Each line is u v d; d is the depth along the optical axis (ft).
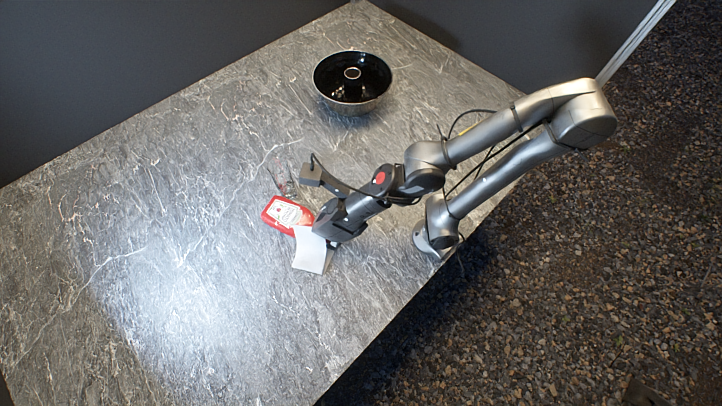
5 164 2.605
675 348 4.611
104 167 2.824
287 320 2.224
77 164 2.835
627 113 7.025
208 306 2.257
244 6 3.219
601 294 5.011
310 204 2.683
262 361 2.093
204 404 1.965
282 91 3.344
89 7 2.353
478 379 4.406
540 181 6.089
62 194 2.679
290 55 3.637
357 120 3.163
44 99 2.518
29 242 2.460
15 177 2.721
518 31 3.034
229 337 2.160
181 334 2.162
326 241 2.441
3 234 2.487
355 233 2.119
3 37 2.121
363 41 3.793
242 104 3.239
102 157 2.878
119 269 2.373
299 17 3.791
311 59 3.609
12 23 2.110
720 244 5.475
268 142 3.002
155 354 2.096
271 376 2.051
